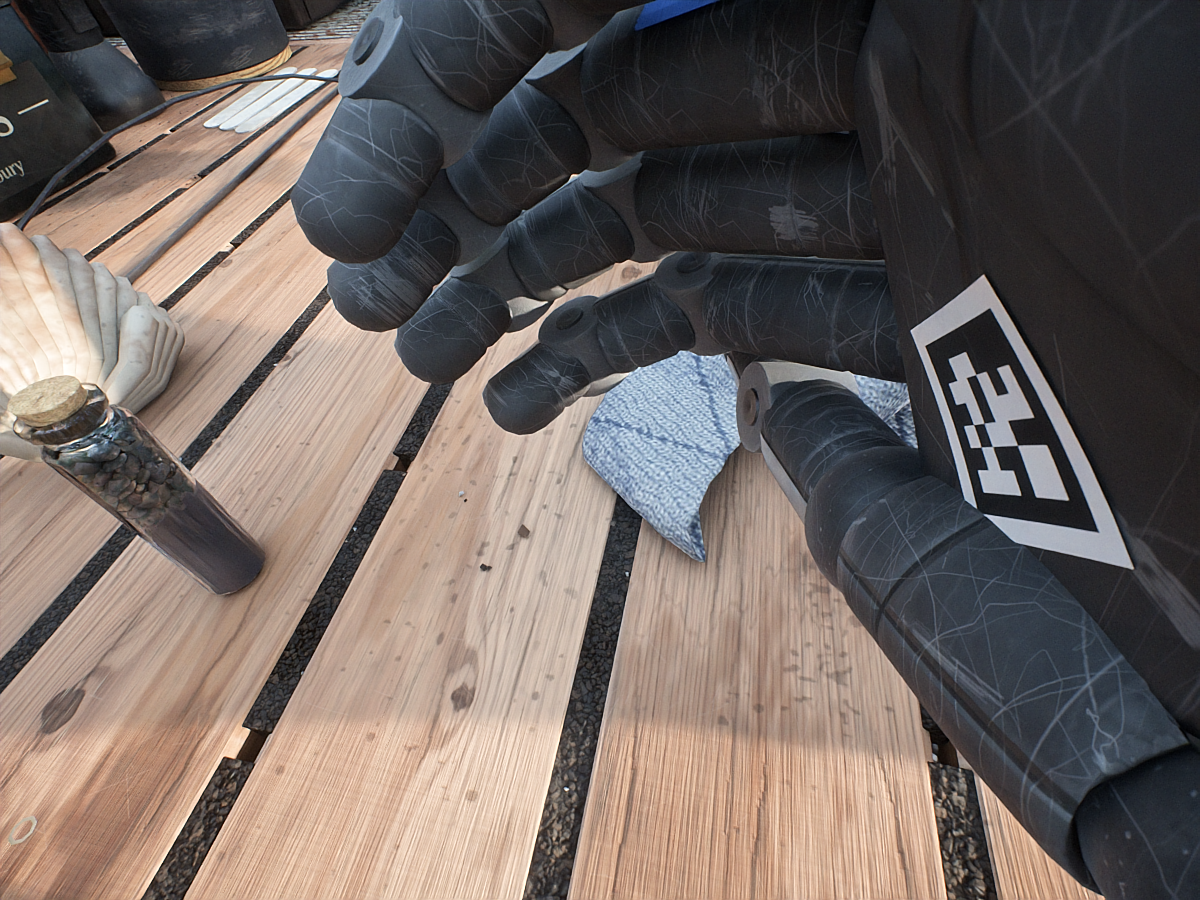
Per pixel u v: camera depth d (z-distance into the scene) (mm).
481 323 103
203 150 491
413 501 225
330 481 236
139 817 162
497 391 112
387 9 62
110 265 374
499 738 166
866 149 54
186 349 306
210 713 179
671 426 220
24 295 242
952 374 57
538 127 78
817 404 95
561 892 142
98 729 179
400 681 180
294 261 355
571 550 204
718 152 80
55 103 452
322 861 151
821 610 181
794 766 154
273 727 175
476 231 89
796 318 89
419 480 232
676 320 106
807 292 87
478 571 203
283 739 172
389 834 154
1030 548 52
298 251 363
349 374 279
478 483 228
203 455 253
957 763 154
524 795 156
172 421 270
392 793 160
